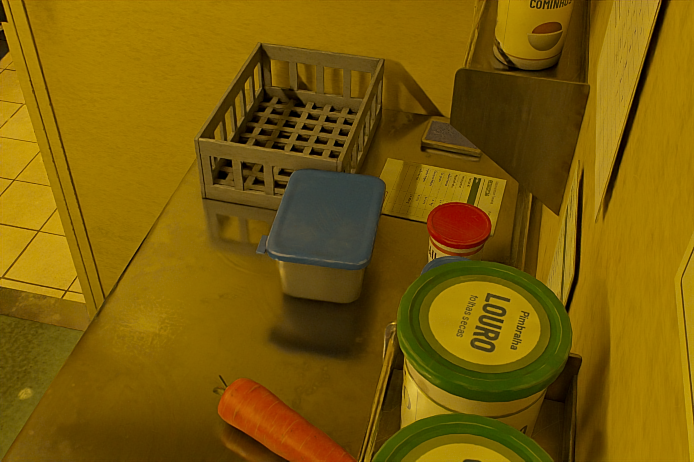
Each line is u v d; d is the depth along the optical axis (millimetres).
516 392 391
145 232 1962
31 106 1767
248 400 960
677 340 293
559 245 747
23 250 2538
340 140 1444
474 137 835
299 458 930
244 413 954
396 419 535
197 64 1598
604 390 423
